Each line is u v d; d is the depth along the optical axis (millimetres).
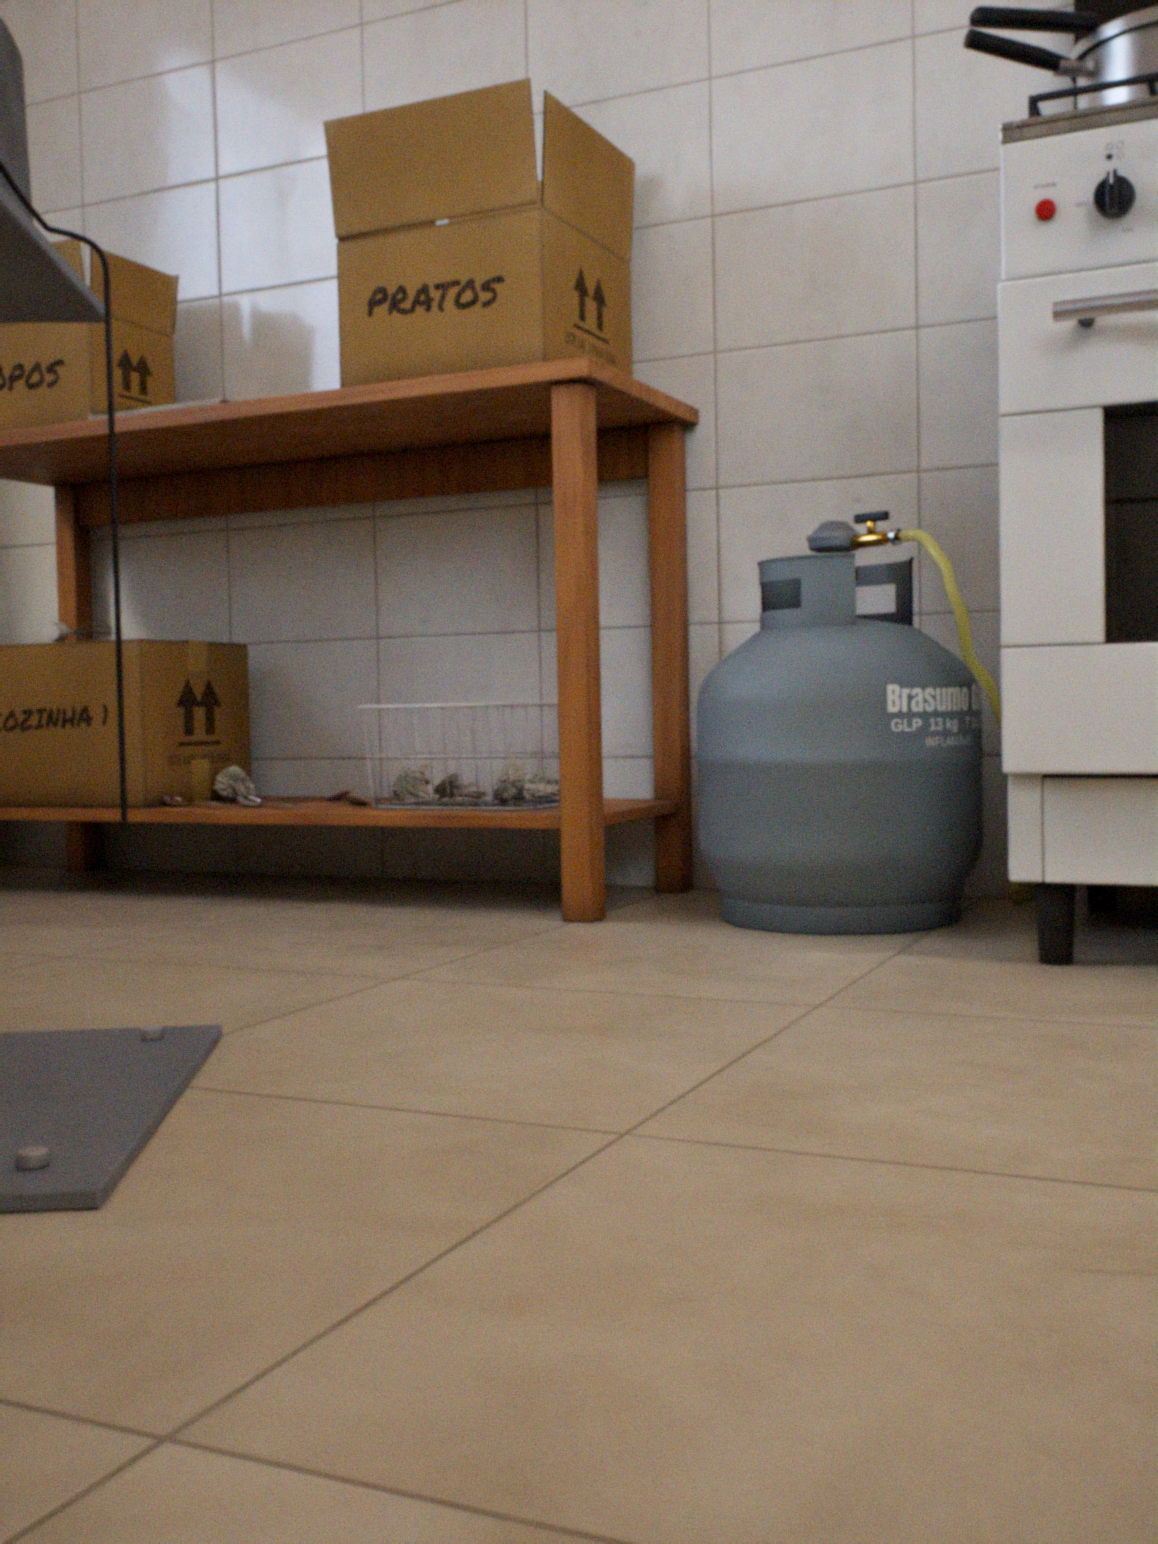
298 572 2601
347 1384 635
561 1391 625
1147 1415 593
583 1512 530
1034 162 1523
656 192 2300
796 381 2222
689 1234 807
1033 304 1508
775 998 1447
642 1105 1069
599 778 1996
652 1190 881
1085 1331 673
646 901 2185
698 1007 1412
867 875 1806
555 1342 673
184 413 2197
